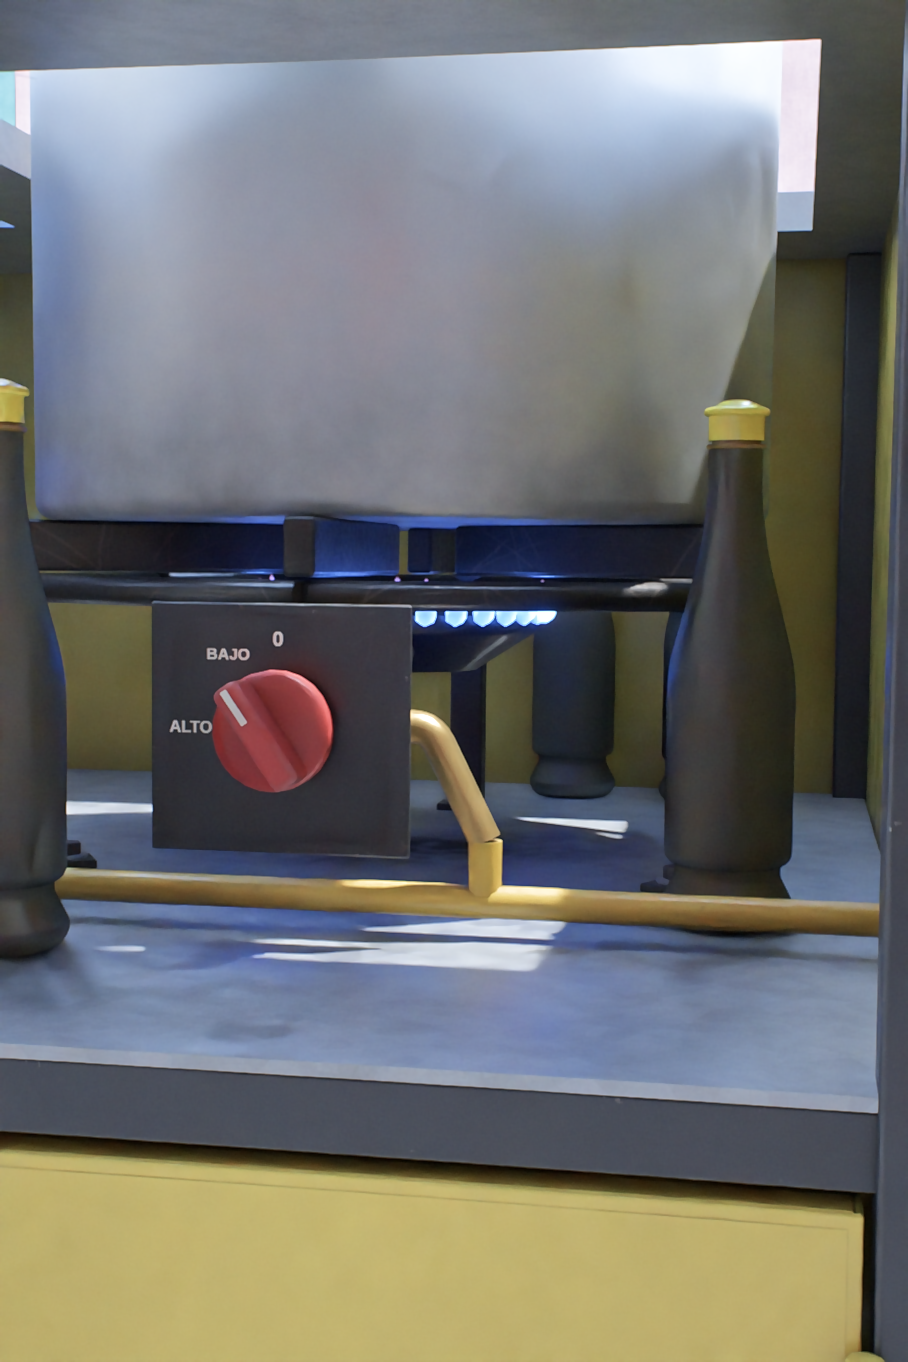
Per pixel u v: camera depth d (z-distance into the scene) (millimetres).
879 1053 468
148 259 704
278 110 676
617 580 950
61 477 755
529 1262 487
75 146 732
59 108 742
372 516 689
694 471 729
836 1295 473
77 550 791
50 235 756
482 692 1015
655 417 713
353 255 675
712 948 648
